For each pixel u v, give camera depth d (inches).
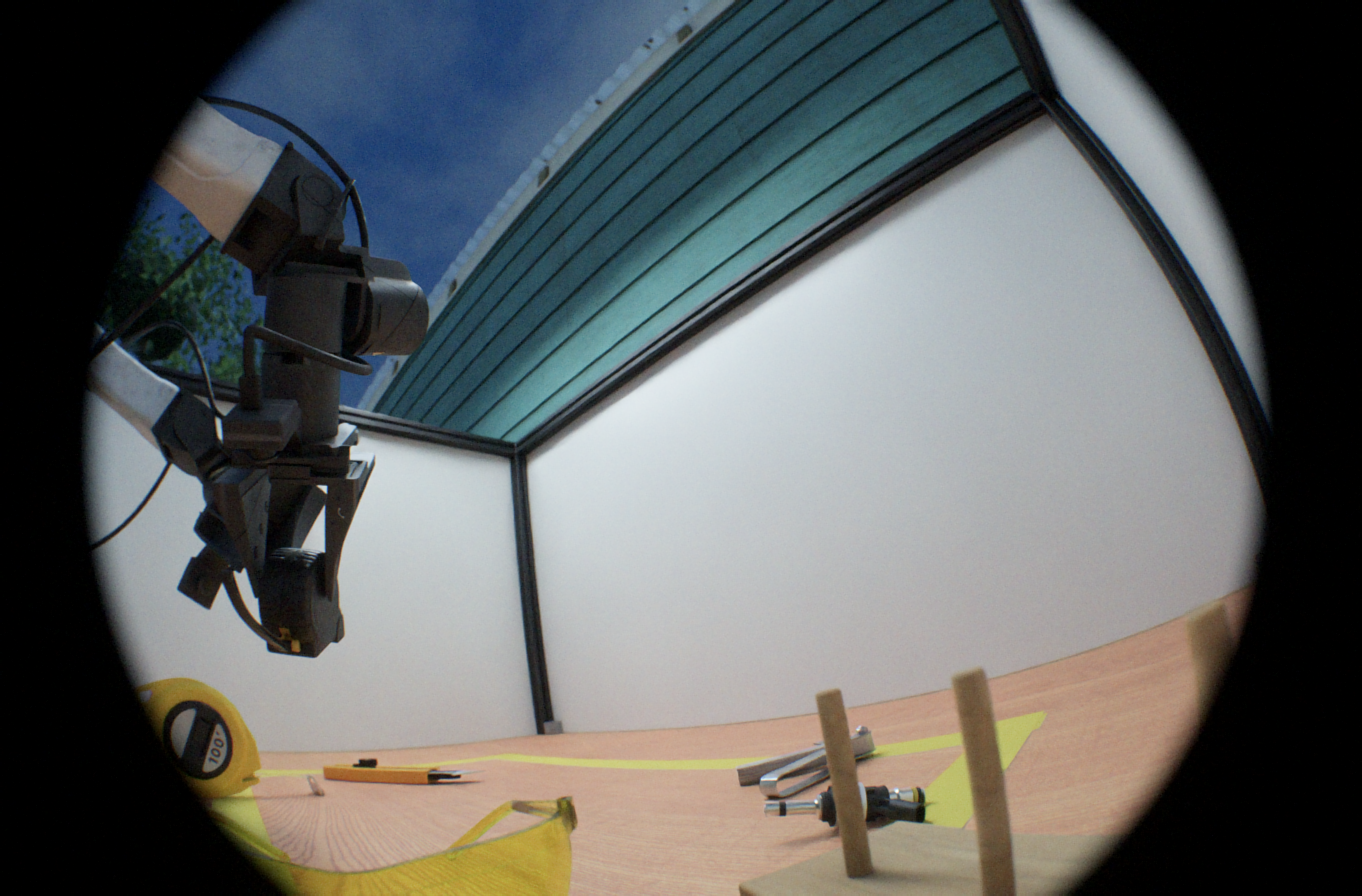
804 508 30.08
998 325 23.80
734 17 44.44
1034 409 22.09
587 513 43.60
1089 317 20.54
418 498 43.30
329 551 12.06
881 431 27.58
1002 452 22.93
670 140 47.42
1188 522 16.26
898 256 28.22
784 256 32.43
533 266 62.03
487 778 19.87
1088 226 20.69
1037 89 20.81
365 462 13.53
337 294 12.19
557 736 38.54
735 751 20.02
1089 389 20.30
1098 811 4.97
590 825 11.42
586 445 45.20
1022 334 22.88
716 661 32.33
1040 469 21.52
